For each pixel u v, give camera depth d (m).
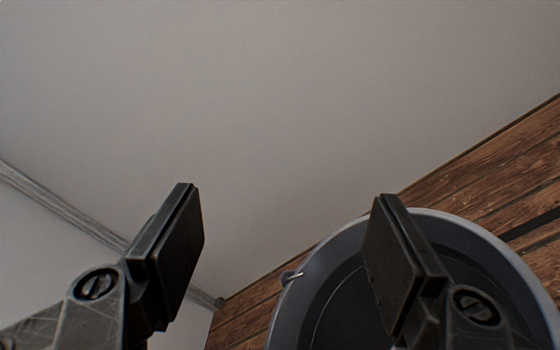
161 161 0.699
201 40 0.555
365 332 0.449
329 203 0.743
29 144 0.691
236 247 0.840
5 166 0.714
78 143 0.684
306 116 0.624
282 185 0.720
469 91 0.582
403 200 0.684
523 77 0.564
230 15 0.531
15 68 0.598
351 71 0.572
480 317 0.060
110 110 0.637
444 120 0.616
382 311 0.088
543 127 0.547
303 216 0.769
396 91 0.589
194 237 0.101
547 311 0.195
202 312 0.932
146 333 0.073
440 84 0.578
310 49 0.555
